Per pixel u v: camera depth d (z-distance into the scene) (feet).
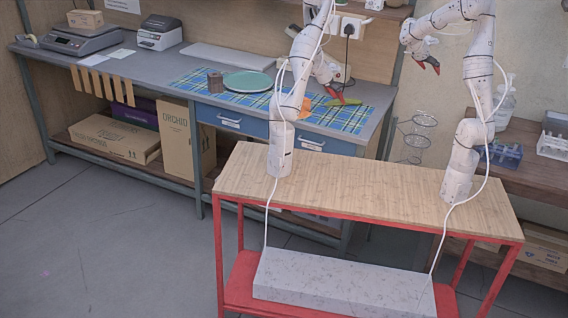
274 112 4.908
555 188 5.490
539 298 7.360
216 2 8.261
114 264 7.416
